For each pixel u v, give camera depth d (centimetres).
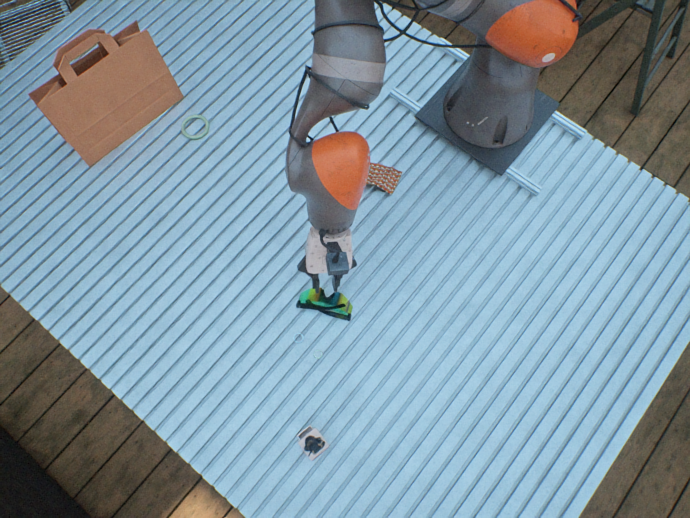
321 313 137.5
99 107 140.3
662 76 248.7
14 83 158.3
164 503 190.6
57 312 136.1
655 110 242.8
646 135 238.7
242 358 133.8
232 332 134.6
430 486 124.6
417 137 152.4
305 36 163.4
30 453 195.8
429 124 150.7
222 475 125.2
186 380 130.8
